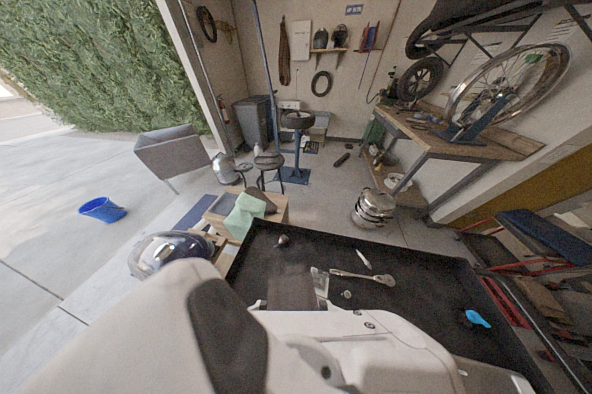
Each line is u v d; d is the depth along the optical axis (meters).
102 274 1.082
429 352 0.062
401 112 1.534
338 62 2.074
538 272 0.874
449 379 0.054
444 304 0.335
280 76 2.300
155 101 2.648
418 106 1.718
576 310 0.829
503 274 1.011
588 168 0.706
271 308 0.152
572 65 0.625
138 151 1.300
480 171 0.905
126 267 1.123
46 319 0.867
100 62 2.437
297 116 1.419
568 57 0.558
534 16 0.776
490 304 0.303
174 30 1.306
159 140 1.710
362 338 0.086
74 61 2.485
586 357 0.577
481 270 0.356
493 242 1.138
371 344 0.082
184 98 2.494
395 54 1.857
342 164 2.286
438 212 1.257
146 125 3.328
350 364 0.062
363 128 2.697
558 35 0.677
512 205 0.993
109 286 1.018
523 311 0.288
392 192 1.249
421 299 0.346
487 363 0.260
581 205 1.223
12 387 0.657
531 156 0.730
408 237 1.277
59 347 0.771
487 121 0.769
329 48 1.803
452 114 0.818
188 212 1.560
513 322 0.793
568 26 0.647
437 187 1.309
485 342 0.282
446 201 1.196
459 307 0.329
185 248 0.481
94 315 0.887
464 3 0.728
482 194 0.947
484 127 0.793
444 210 1.201
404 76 1.394
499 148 0.814
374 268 0.407
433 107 1.471
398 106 1.613
